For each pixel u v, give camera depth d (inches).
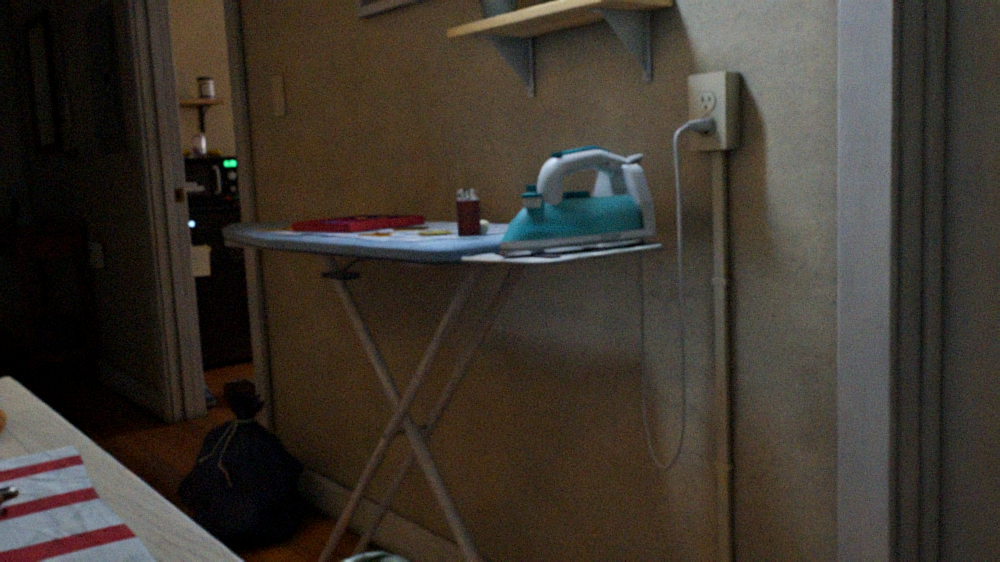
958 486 50.58
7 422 23.38
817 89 50.94
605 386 67.28
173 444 137.73
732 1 54.67
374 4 84.67
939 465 51.07
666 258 61.12
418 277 85.74
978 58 47.11
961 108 48.07
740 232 56.13
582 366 69.02
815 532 54.43
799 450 54.63
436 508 88.07
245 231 76.10
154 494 17.50
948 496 51.09
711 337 58.88
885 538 50.00
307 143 100.44
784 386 54.93
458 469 84.20
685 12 57.50
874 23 47.07
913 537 50.79
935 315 49.58
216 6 206.47
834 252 51.26
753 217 55.25
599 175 57.24
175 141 146.05
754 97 54.23
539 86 69.16
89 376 182.12
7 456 20.44
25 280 173.05
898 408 49.22
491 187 75.29
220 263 189.23
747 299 56.30
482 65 74.35
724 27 55.33
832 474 53.04
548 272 70.84
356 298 95.78
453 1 76.43
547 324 71.68
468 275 58.61
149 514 16.46
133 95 144.01
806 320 53.19
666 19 58.76
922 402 50.06
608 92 63.55
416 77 82.09
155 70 142.96
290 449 113.90
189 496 100.63
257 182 112.25
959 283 49.21
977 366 48.98
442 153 80.27
